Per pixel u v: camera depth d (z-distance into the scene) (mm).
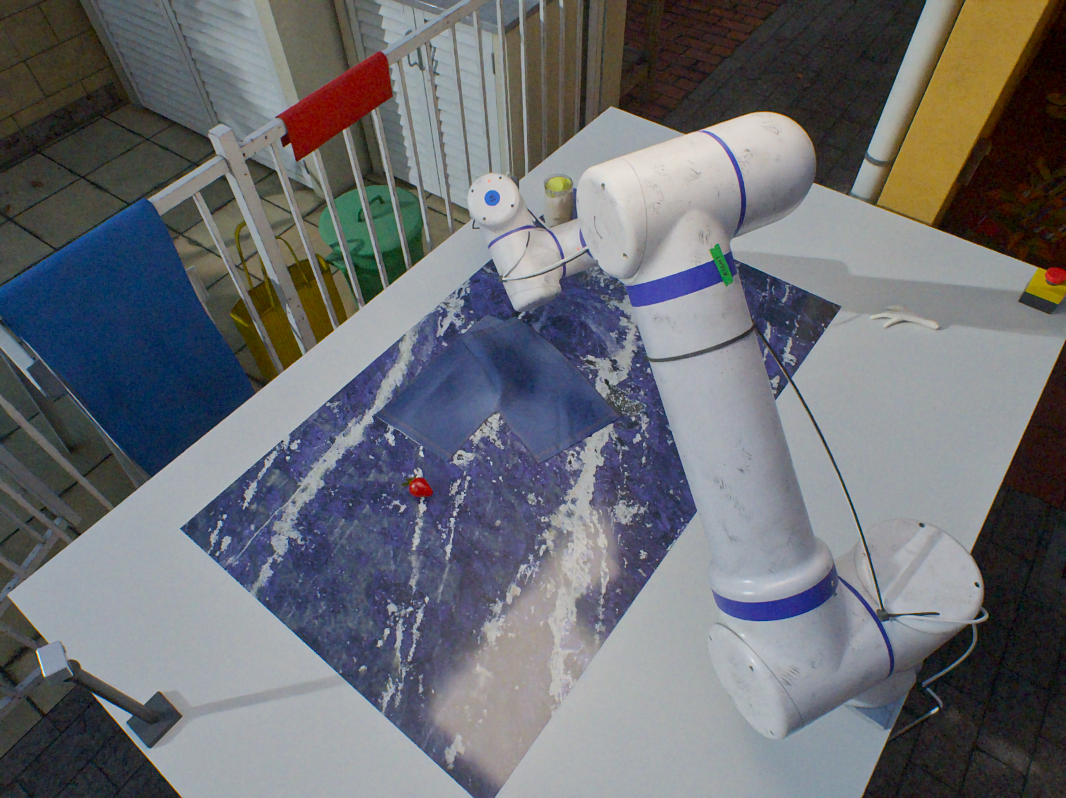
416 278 1729
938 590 917
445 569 1274
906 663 935
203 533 1333
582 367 1544
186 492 1388
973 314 1600
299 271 2506
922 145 1794
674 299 814
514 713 1125
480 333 1584
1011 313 1598
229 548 1313
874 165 1961
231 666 1184
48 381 1759
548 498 1353
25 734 1921
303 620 1226
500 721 1118
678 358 833
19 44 3337
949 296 1635
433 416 1473
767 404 851
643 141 2039
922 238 1756
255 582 1271
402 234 2313
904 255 1722
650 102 3663
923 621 895
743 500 856
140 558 1307
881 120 1889
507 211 1323
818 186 1891
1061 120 3449
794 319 1608
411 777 1076
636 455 1405
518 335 1592
